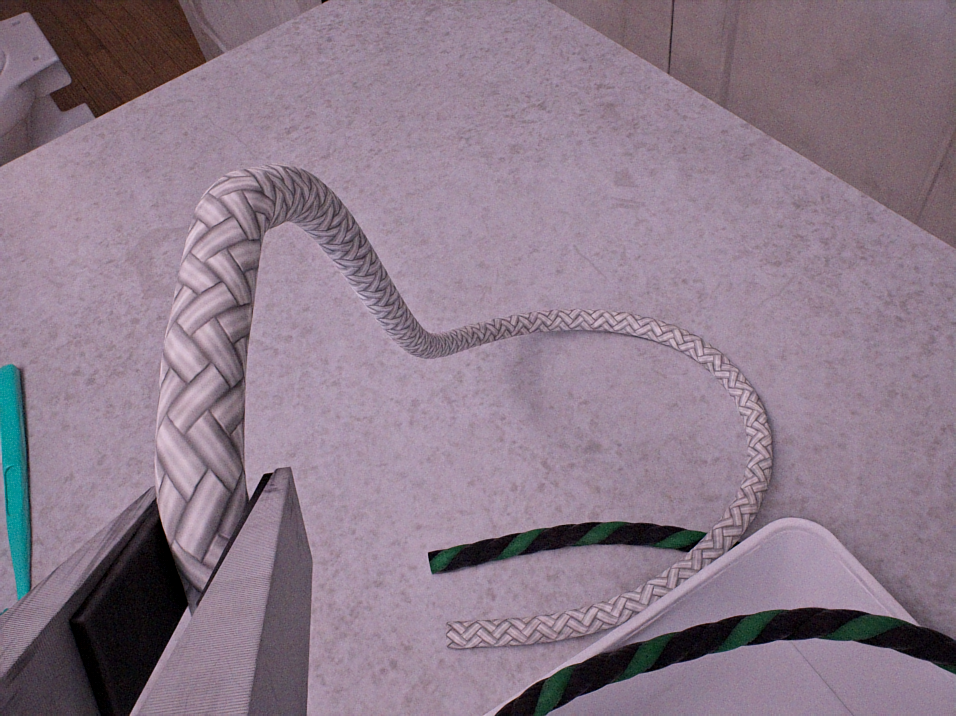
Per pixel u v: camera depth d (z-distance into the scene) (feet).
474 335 1.285
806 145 2.488
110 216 1.840
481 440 1.380
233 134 1.952
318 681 1.185
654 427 1.350
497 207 1.693
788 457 1.288
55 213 1.871
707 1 2.486
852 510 1.226
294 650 0.300
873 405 1.320
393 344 1.523
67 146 2.013
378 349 1.520
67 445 1.488
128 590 0.318
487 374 1.456
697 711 1.092
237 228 0.407
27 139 5.231
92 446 1.480
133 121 2.036
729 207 1.608
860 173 2.376
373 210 1.737
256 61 2.116
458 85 1.946
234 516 0.348
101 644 0.292
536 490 1.313
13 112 4.817
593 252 1.587
